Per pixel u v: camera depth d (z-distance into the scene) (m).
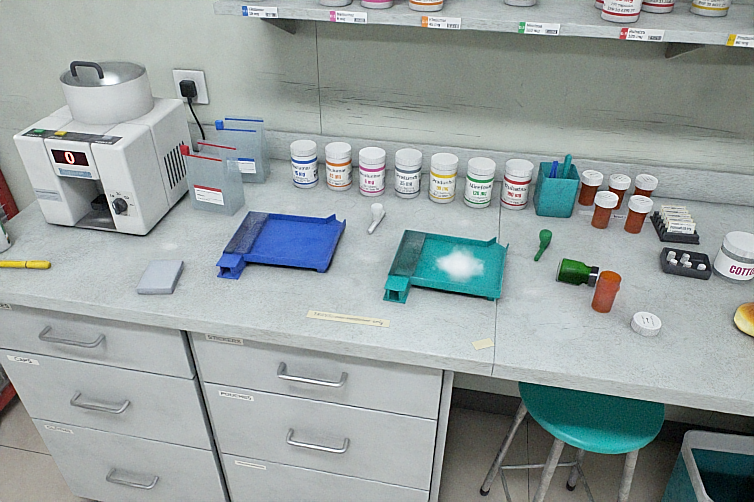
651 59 1.209
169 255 1.162
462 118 1.365
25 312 1.129
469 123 1.369
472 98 1.332
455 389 1.916
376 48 1.308
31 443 1.836
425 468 1.172
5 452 1.809
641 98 1.259
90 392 1.249
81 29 1.423
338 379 1.063
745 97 1.216
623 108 1.279
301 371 1.070
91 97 1.133
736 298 1.068
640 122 1.290
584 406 1.207
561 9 1.066
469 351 0.950
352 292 1.072
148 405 1.235
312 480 1.282
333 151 1.328
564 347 0.960
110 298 1.051
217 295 1.061
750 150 1.278
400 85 1.348
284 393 1.118
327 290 1.076
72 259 1.148
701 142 1.289
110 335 1.119
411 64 1.314
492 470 1.615
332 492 1.295
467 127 1.376
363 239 1.215
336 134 1.455
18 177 1.750
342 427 1.146
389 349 0.959
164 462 1.362
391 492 1.248
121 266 1.130
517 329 0.994
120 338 1.118
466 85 1.317
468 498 1.697
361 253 1.174
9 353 1.222
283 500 1.357
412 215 1.296
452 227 1.257
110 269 1.122
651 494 1.713
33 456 1.798
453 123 1.377
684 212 1.250
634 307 1.045
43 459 1.790
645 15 1.034
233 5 1.074
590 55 1.228
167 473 1.390
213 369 1.118
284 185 1.403
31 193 1.778
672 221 1.212
